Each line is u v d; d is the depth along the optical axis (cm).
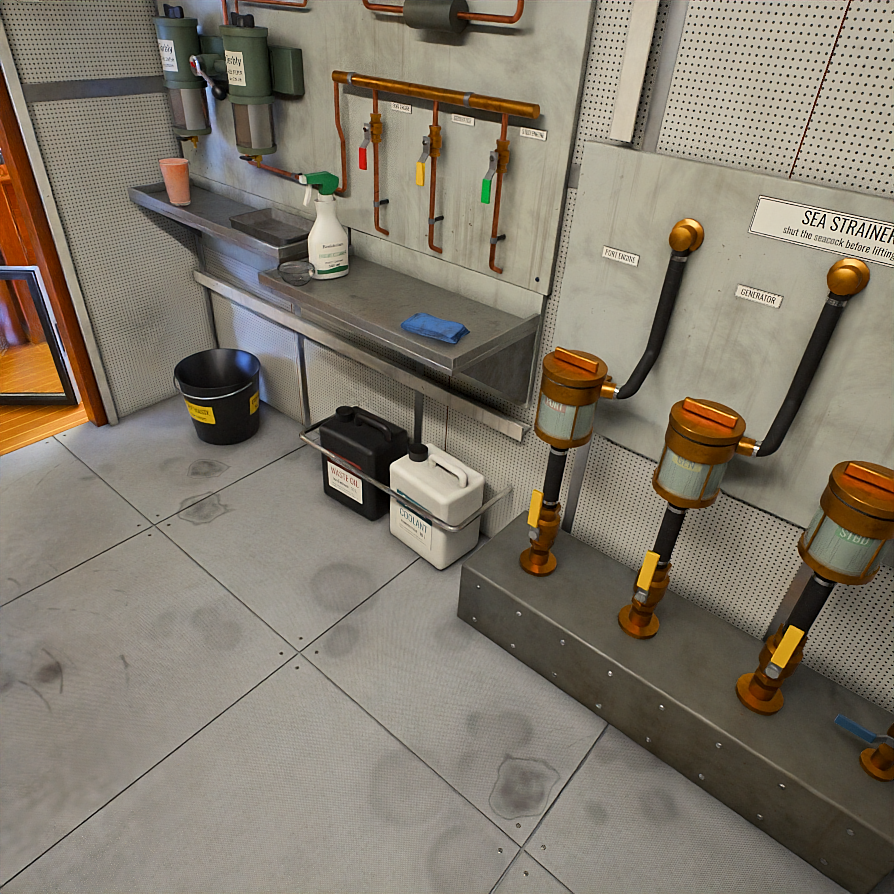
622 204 122.4
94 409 225.7
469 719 145.8
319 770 134.8
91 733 138.7
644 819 130.1
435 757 138.3
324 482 202.1
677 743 134.3
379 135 149.0
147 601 168.2
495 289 150.6
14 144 176.6
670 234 115.2
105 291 212.5
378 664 156.3
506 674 155.9
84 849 120.5
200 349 249.5
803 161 102.6
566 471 163.0
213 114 191.5
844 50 93.7
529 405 160.4
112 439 224.6
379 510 195.1
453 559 182.3
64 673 150.0
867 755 121.0
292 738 140.1
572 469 161.4
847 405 111.5
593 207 126.4
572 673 147.3
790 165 104.0
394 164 154.5
